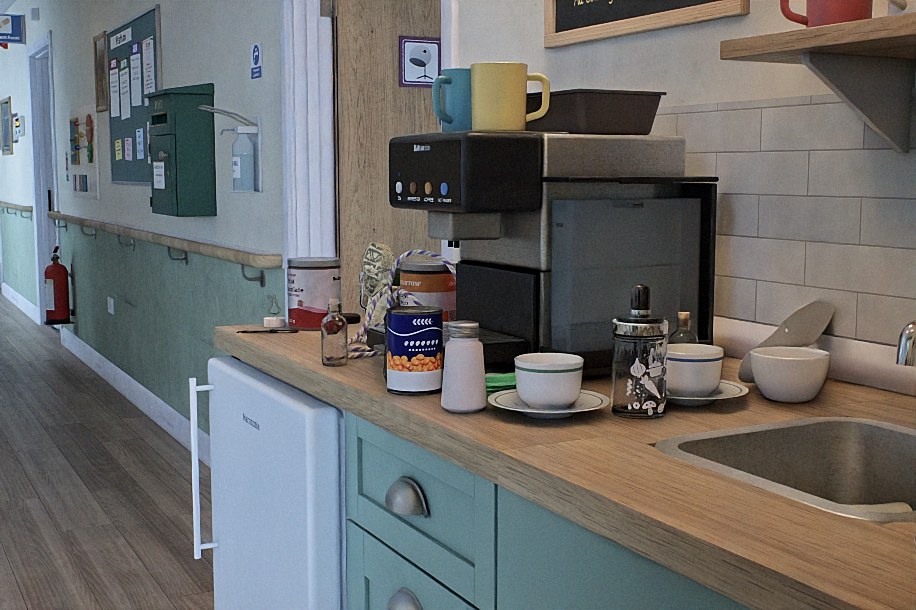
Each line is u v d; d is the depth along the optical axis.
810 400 1.458
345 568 1.721
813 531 0.928
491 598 1.302
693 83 1.854
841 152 1.574
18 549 3.598
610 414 1.373
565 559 1.157
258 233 3.913
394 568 1.543
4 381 6.468
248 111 3.937
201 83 4.443
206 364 4.606
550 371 1.331
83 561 3.488
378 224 3.639
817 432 1.328
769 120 1.695
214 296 4.446
